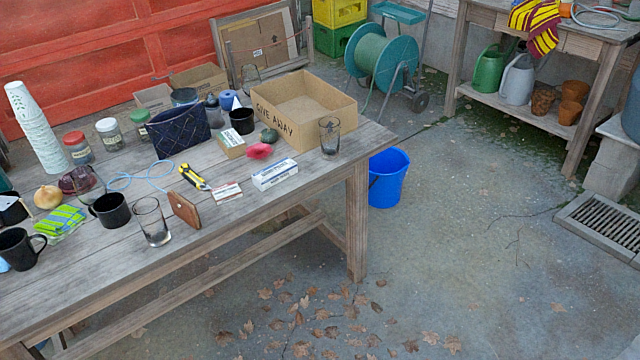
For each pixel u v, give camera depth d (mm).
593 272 2098
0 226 1385
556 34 2308
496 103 2857
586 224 2325
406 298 2049
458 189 2605
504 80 2697
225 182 1504
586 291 2021
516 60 2658
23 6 2948
